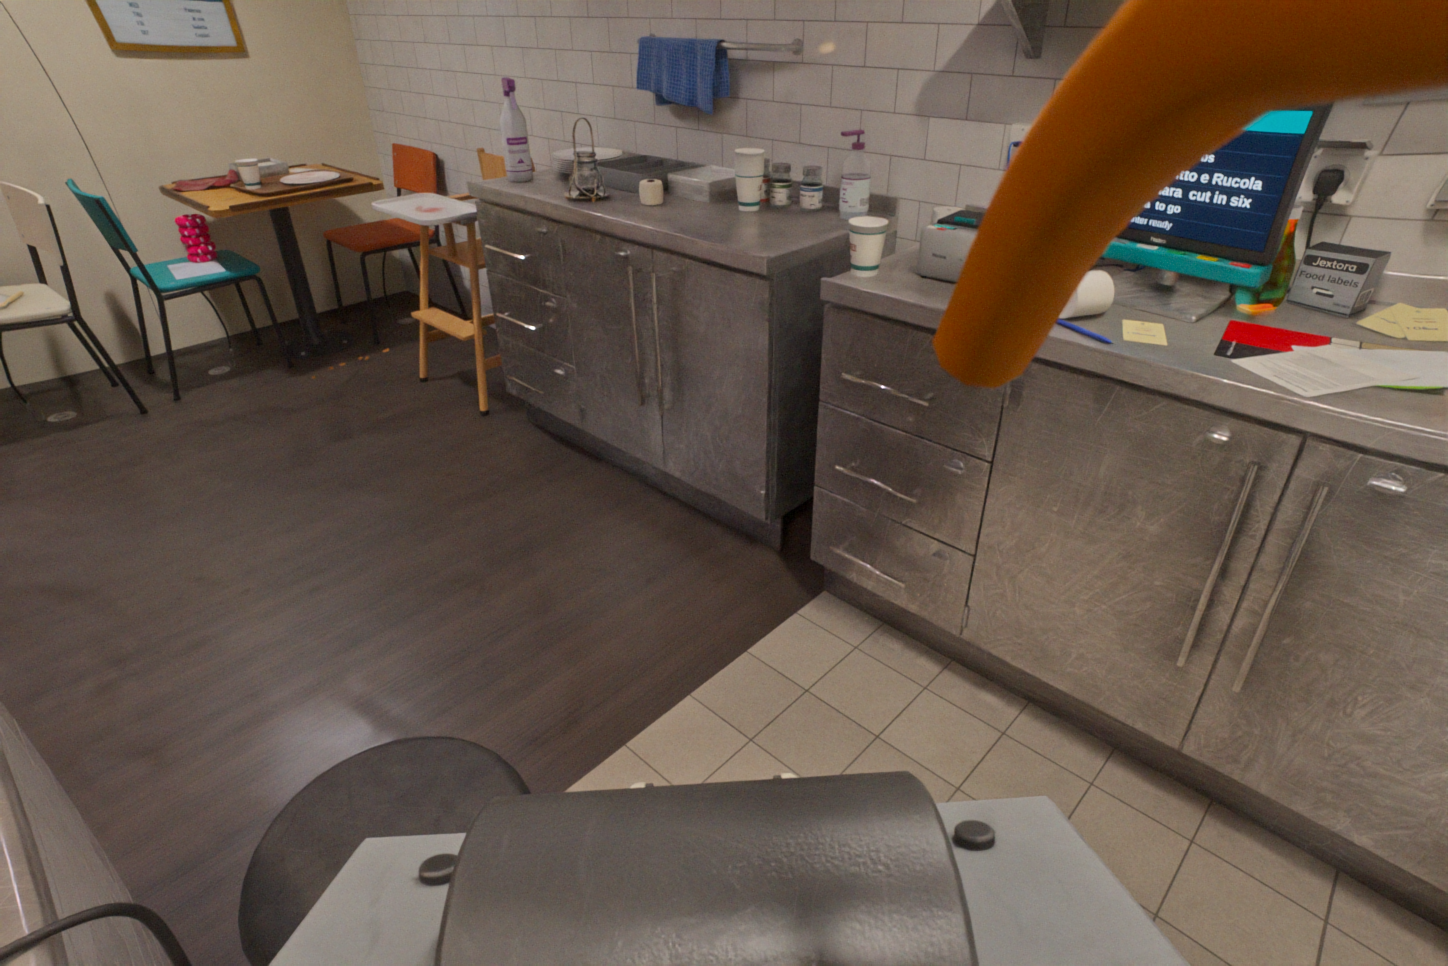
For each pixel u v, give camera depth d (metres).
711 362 2.177
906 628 2.073
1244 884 1.495
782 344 2.047
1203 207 1.474
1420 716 1.269
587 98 2.936
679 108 2.647
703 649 2.042
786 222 2.180
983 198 2.053
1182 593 1.452
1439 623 1.203
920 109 2.080
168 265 3.419
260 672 1.988
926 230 1.689
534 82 3.109
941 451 1.701
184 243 3.407
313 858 0.884
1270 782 1.469
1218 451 1.319
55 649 2.068
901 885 0.089
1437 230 1.497
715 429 2.272
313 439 3.037
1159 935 0.100
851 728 1.822
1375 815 1.372
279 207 3.226
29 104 3.244
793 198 2.432
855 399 1.809
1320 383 1.256
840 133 2.268
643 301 2.281
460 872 0.092
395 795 0.954
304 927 0.110
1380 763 1.332
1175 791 1.668
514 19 3.051
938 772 1.718
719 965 0.084
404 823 0.920
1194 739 1.543
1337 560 1.256
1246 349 1.378
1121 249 1.581
